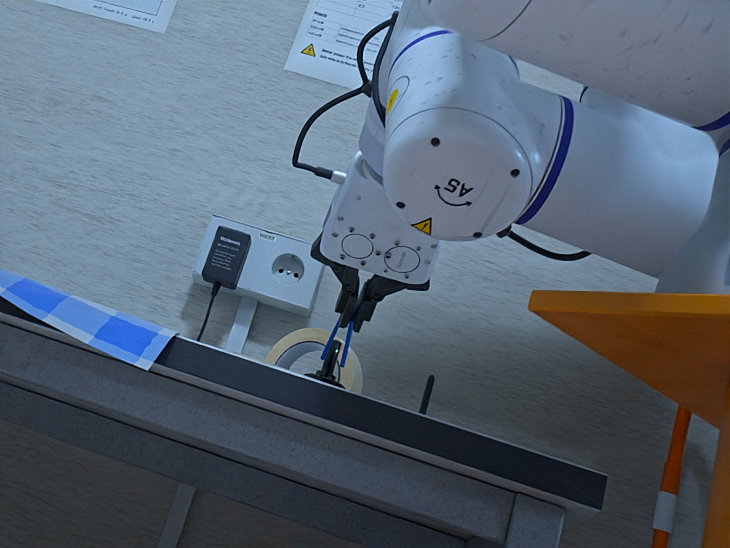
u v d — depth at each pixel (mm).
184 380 1056
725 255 638
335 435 1031
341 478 1016
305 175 1635
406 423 1003
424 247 1092
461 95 866
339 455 1024
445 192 854
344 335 1535
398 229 1085
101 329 1014
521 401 1485
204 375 1032
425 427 1001
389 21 1053
